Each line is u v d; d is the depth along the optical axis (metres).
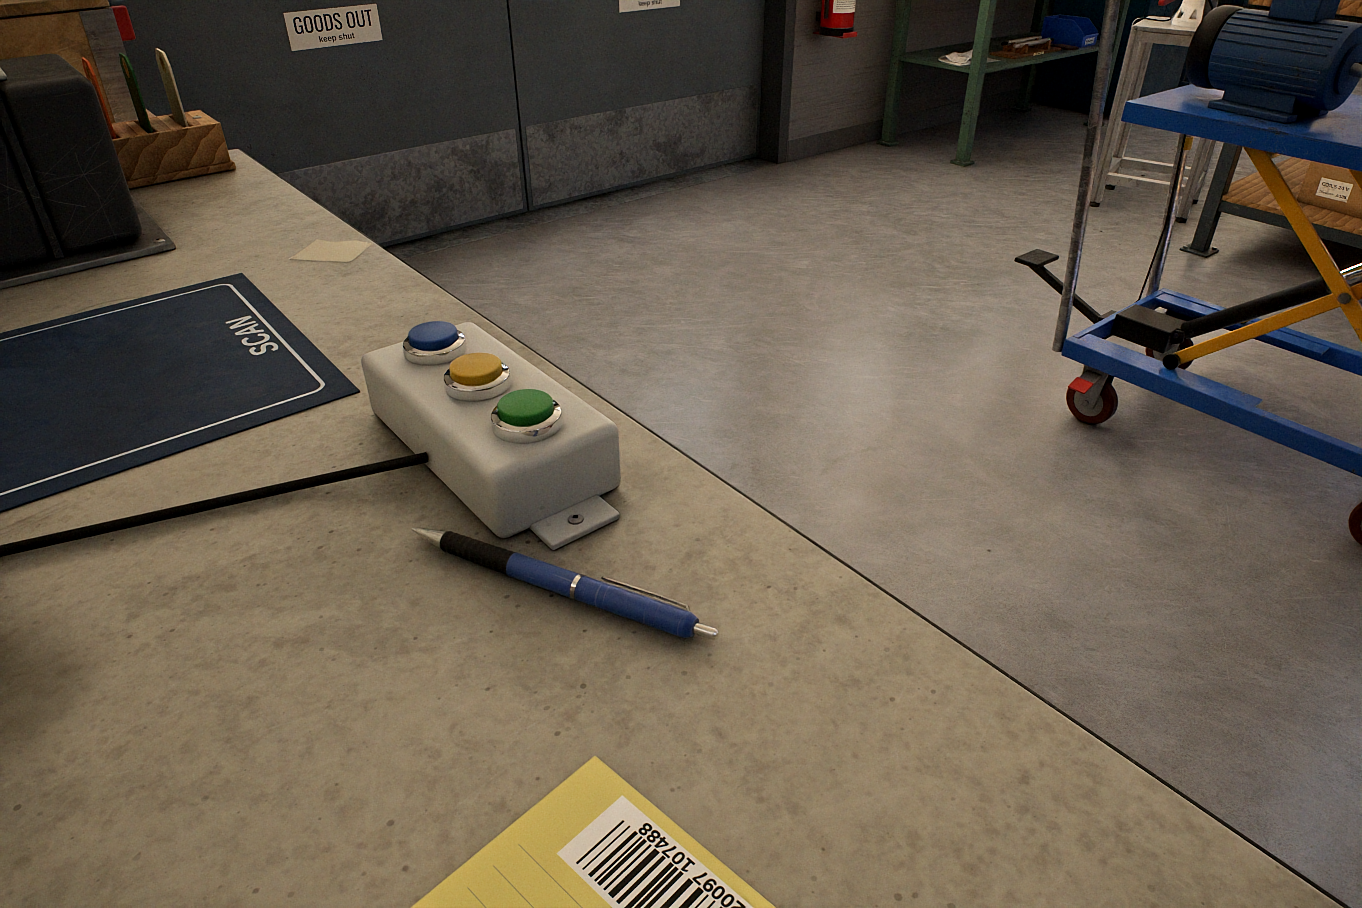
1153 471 2.003
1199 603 1.642
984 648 1.552
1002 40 4.518
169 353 0.517
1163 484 1.960
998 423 2.179
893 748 0.284
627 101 3.571
